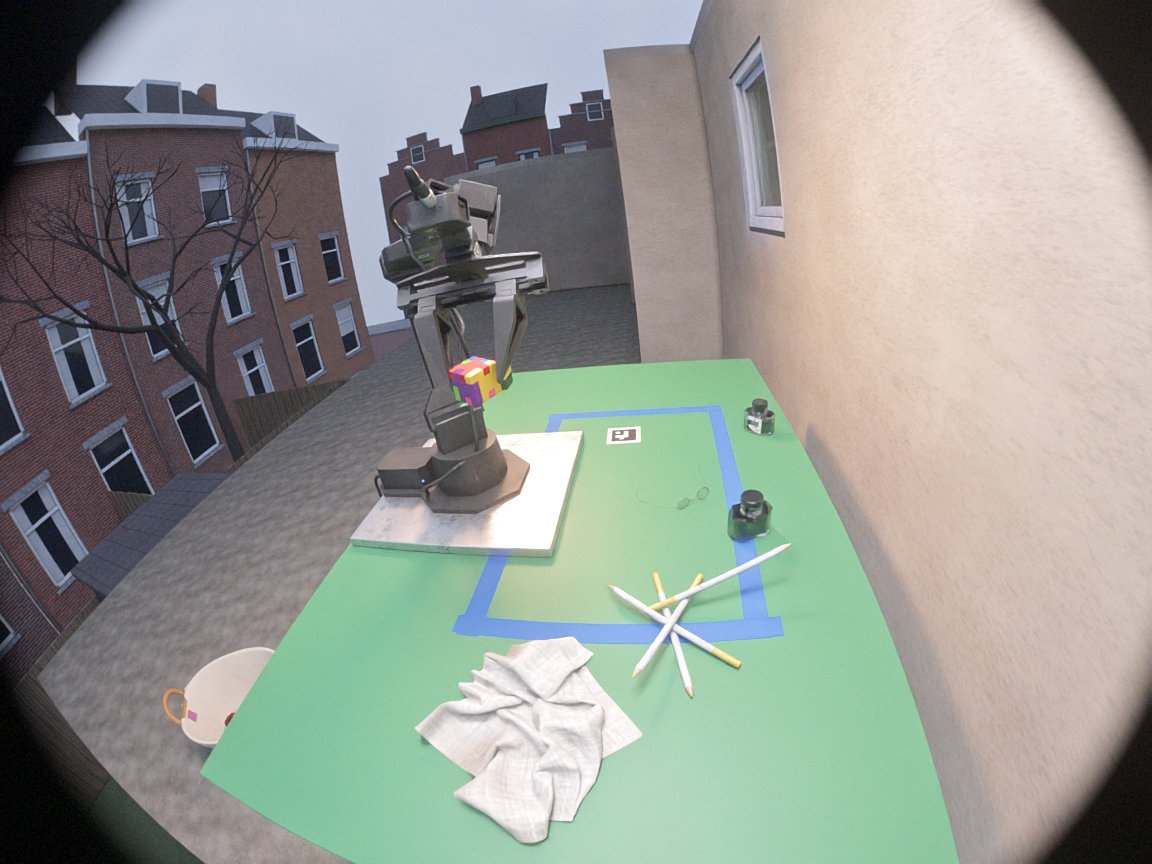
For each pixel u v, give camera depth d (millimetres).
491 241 444
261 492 2614
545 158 6849
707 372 1225
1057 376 317
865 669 381
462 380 395
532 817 287
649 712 402
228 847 612
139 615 1470
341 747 365
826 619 460
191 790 743
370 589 611
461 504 749
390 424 3365
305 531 2156
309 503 2422
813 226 1103
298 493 2548
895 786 250
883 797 245
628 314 5575
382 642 516
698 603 530
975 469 511
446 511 743
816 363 1268
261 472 2904
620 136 2485
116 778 649
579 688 430
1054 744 226
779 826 256
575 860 261
